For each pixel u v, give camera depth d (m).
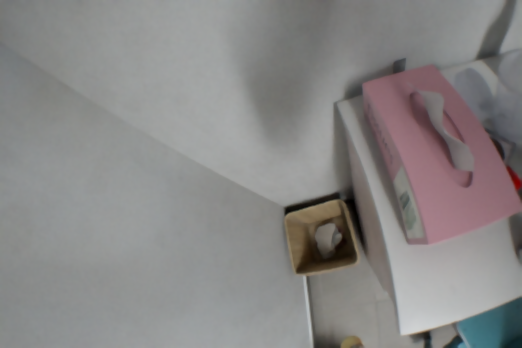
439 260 0.132
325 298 0.824
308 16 0.164
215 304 0.331
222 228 0.450
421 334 0.484
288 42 0.196
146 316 0.196
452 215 0.100
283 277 0.665
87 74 0.171
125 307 0.175
